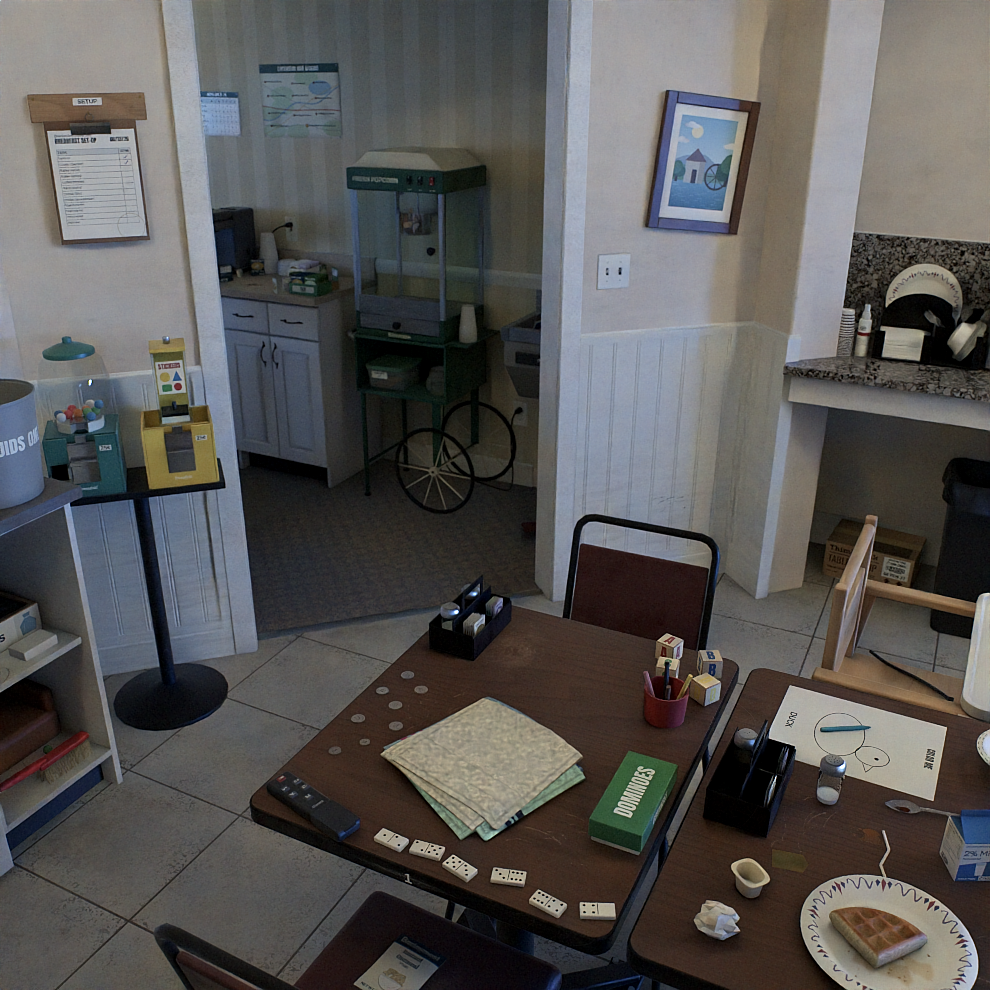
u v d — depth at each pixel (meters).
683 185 3.131
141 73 2.528
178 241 2.719
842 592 1.850
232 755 2.780
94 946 2.156
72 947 2.152
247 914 2.249
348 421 4.594
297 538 4.075
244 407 4.604
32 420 2.172
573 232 3.071
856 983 1.194
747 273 3.348
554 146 3.033
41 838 2.466
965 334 3.193
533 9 3.797
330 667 3.197
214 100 4.610
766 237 3.296
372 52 4.166
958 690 2.159
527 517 4.279
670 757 1.630
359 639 3.356
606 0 2.841
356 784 1.564
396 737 1.676
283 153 4.549
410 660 1.897
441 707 1.757
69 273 2.659
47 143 2.496
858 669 2.237
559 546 3.512
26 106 2.471
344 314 4.403
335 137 4.393
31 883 2.324
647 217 3.135
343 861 2.408
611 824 1.424
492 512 4.325
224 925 2.219
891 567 3.643
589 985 2.020
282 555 3.932
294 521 4.228
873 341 3.528
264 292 4.288
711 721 1.721
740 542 3.694
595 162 3.022
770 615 3.517
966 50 3.207
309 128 4.436
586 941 1.288
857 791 1.551
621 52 2.914
